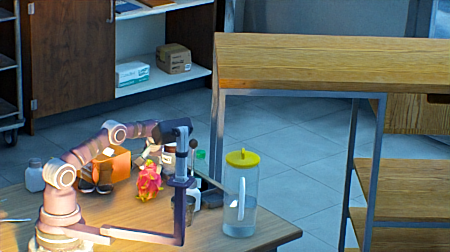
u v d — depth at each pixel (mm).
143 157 3016
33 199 3177
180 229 2691
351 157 4228
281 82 3578
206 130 5636
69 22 5366
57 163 2749
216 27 6379
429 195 3967
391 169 4163
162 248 2942
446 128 3669
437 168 4192
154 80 5968
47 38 5310
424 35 5577
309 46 3913
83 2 5382
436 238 4120
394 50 3916
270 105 6006
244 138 5561
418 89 3611
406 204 3890
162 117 5773
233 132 5628
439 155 5473
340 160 5361
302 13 6235
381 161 4229
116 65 6166
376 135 3671
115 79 5818
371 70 3703
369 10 5822
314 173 5206
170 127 2612
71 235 2766
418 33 5605
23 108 5464
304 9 6215
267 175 5161
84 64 5514
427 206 3883
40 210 2797
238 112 5888
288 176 5162
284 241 3039
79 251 2815
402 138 5655
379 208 3850
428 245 4065
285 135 5622
